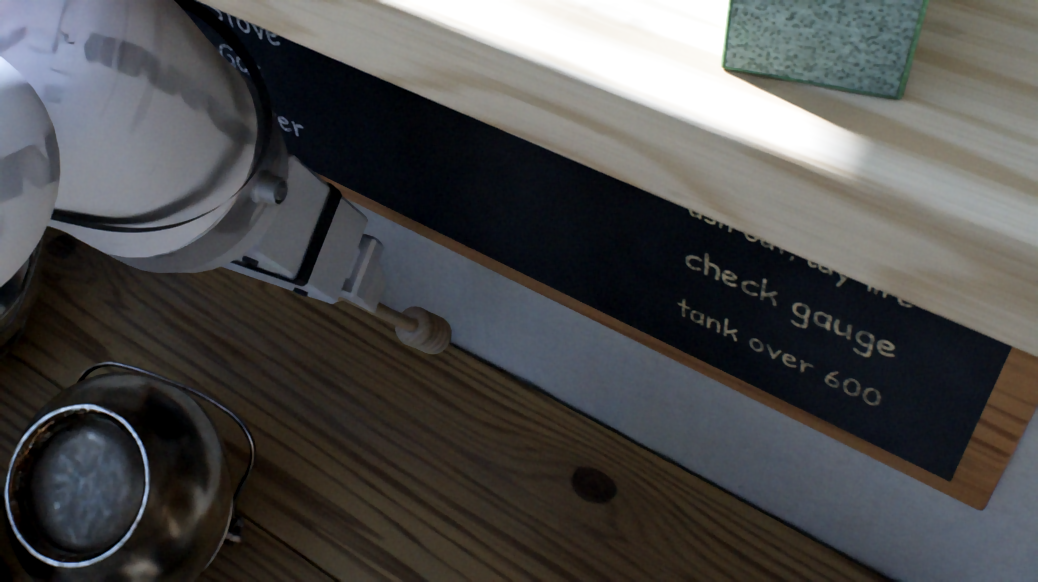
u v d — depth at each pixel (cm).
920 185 16.6
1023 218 16.1
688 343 56.7
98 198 35.6
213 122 37.9
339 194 47.6
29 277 73.4
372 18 21.5
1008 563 53.9
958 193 16.5
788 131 17.6
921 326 46.4
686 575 61.5
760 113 17.9
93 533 58.9
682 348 57.2
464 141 57.4
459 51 20.6
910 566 58.7
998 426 47.4
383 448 68.8
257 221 42.6
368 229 70.9
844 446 55.8
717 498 64.0
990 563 54.7
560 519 64.4
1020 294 16.4
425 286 71.0
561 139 20.4
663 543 62.8
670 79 18.7
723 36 19.1
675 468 65.4
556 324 64.7
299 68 62.4
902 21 16.7
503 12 20.2
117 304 78.5
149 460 59.8
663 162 19.2
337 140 64.7
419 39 21.1
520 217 58.6
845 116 17.7
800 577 60.6
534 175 55.7
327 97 62.5
